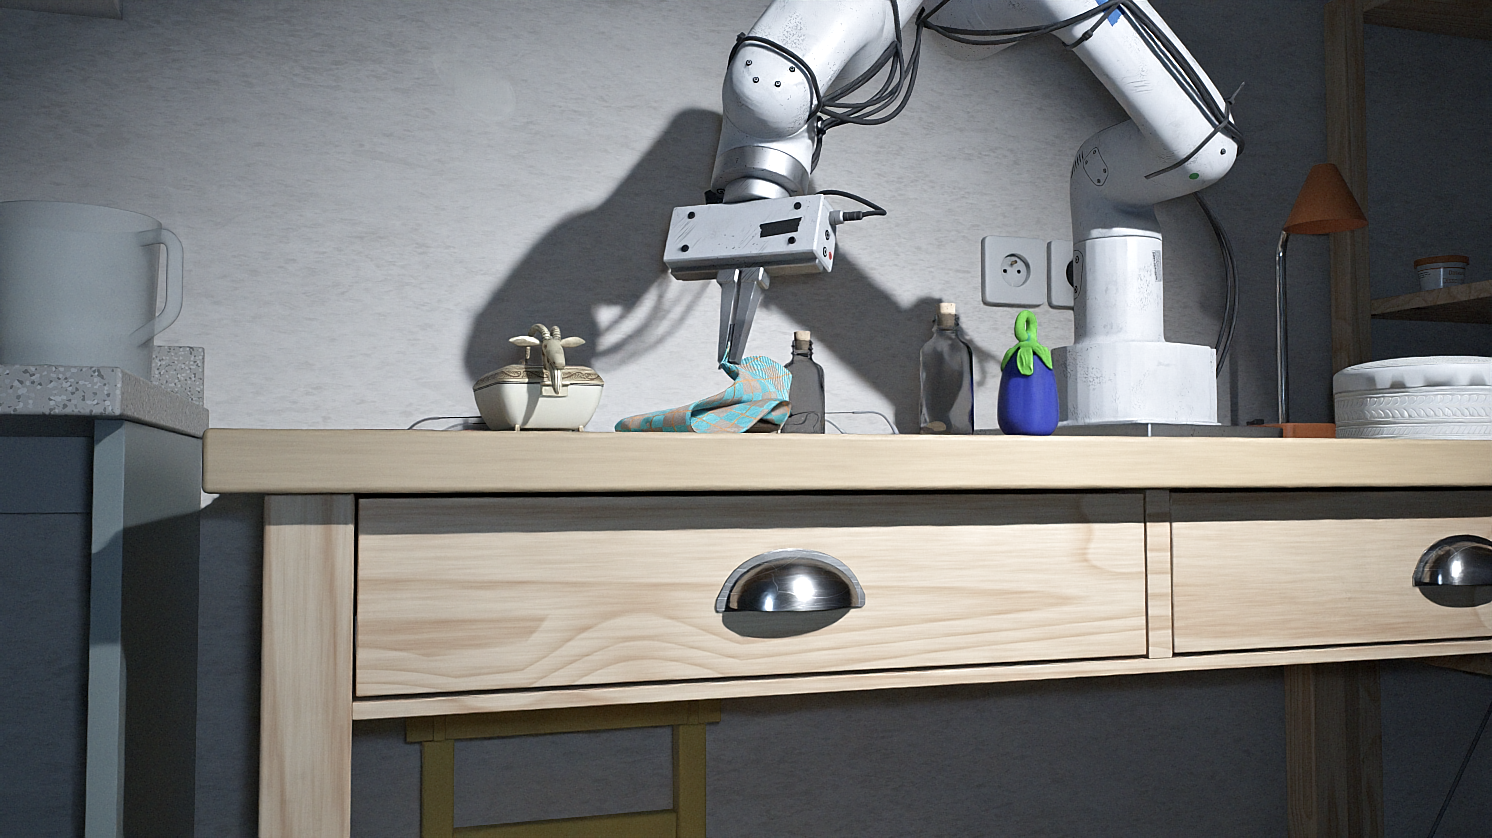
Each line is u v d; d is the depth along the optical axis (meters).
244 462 0.681
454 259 1.304
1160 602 0.903
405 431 0.709
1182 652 0.908
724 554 0.804
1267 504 0.936
